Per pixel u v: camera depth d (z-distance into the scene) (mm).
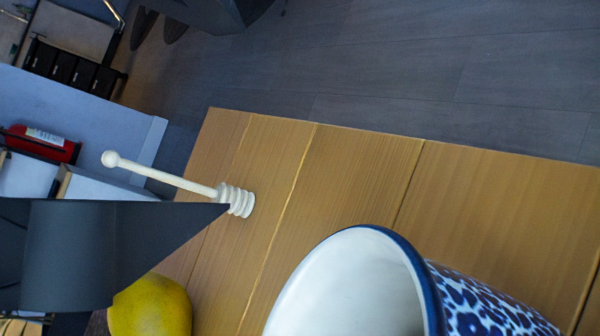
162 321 488
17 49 6645
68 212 114
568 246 237
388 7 2128
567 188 247
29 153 3369
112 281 122
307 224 413
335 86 2267
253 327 429
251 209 492
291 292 222
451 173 310
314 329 225
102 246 118
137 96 5196
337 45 2362
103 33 6971
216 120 639
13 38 7181
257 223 478
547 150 1337
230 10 183
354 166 388
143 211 143
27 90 3745
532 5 1521
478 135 1541
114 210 123
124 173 4023
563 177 250
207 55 3812
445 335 156
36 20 6692
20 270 113
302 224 419
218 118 635
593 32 1327
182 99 3962
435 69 1783
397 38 2013
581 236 234
